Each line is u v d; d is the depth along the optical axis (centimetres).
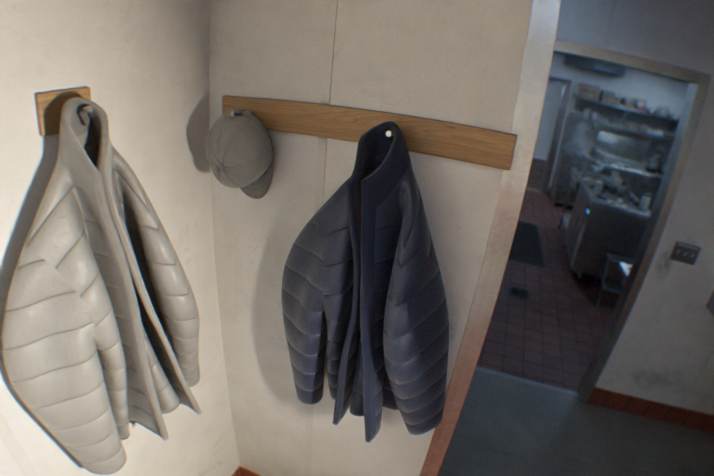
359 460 143.4
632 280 213.2
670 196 186.3
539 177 727.4
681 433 222.1
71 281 67.4
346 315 103.3
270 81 99.0
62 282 66.4
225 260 128.3
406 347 90.3
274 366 139.2
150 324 90.6
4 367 66.0
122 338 83.4
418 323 90.6
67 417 71.9
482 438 222.9
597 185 446.4
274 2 90.2
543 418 237.9
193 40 95.0
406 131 90.3
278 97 100.0
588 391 247.4
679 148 176.8
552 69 635.9
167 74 90.7
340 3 85.0
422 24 80.9
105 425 79.2
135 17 76.4
